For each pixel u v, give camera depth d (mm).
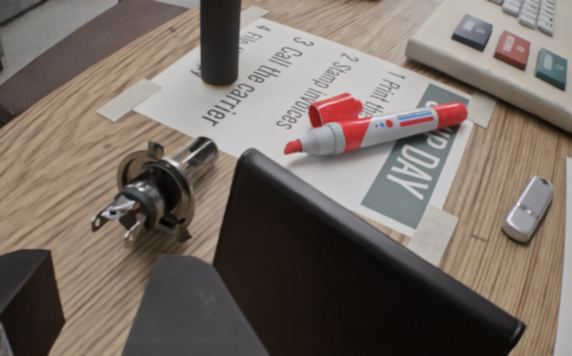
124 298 196
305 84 317
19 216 218
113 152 257
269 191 145
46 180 237
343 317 143
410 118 278
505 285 219
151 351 85
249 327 96
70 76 721
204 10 267
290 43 354
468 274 222
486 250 234
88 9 1908
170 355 85
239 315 100
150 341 88
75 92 292
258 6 396
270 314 162
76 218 222
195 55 331
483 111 320
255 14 383
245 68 324
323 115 271
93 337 180
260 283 160
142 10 895
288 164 263
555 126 322
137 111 282
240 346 89
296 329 157
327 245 138
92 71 310
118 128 271
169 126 275
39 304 112
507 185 270
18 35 1733
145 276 205
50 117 273
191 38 348
